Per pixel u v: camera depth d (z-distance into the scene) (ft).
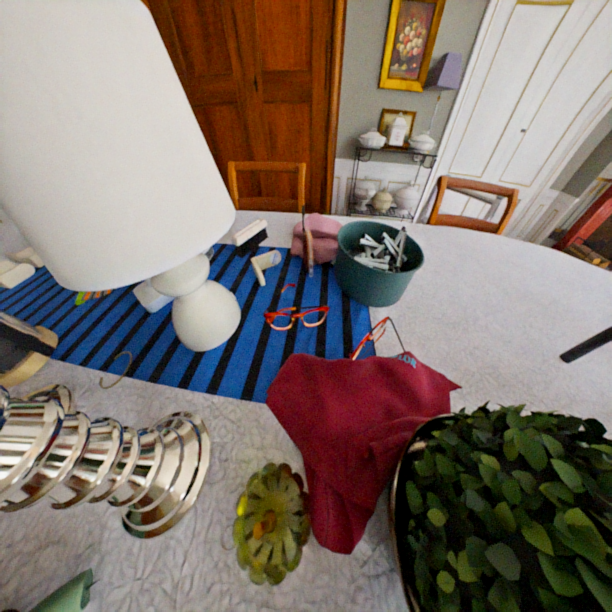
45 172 0.304
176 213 0.490
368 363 0.817
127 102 0.344
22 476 0.243
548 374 0.929
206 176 0.570
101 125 0.324
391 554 0.534
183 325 0.903
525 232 7.130
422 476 0.410
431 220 2.248
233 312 1.079
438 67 4.329
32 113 0.264
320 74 3.762
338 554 0.538
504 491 0.242
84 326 1.098
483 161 5.812
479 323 1.180
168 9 3.186
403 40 4.224
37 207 0.327
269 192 5.738
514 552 0.212
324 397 0.761
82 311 1.184
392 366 0.830
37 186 0.310
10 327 0.768
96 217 0.377
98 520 0.548
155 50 0.382
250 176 5.497
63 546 0.498
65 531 0.520
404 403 0.809
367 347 1.047
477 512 0.263
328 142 4.628
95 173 0.345
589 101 4.239
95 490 0.355
